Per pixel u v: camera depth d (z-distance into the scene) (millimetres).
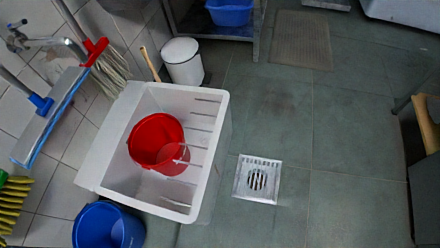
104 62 703
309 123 1082
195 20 1336
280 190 914
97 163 726
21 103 471
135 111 855
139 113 886
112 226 862
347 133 1031
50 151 589
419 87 838
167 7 1109
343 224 804
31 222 518
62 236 643
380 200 833
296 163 974
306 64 1306
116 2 667
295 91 1200
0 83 402
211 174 722
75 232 660
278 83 1242
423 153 920
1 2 356
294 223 833
